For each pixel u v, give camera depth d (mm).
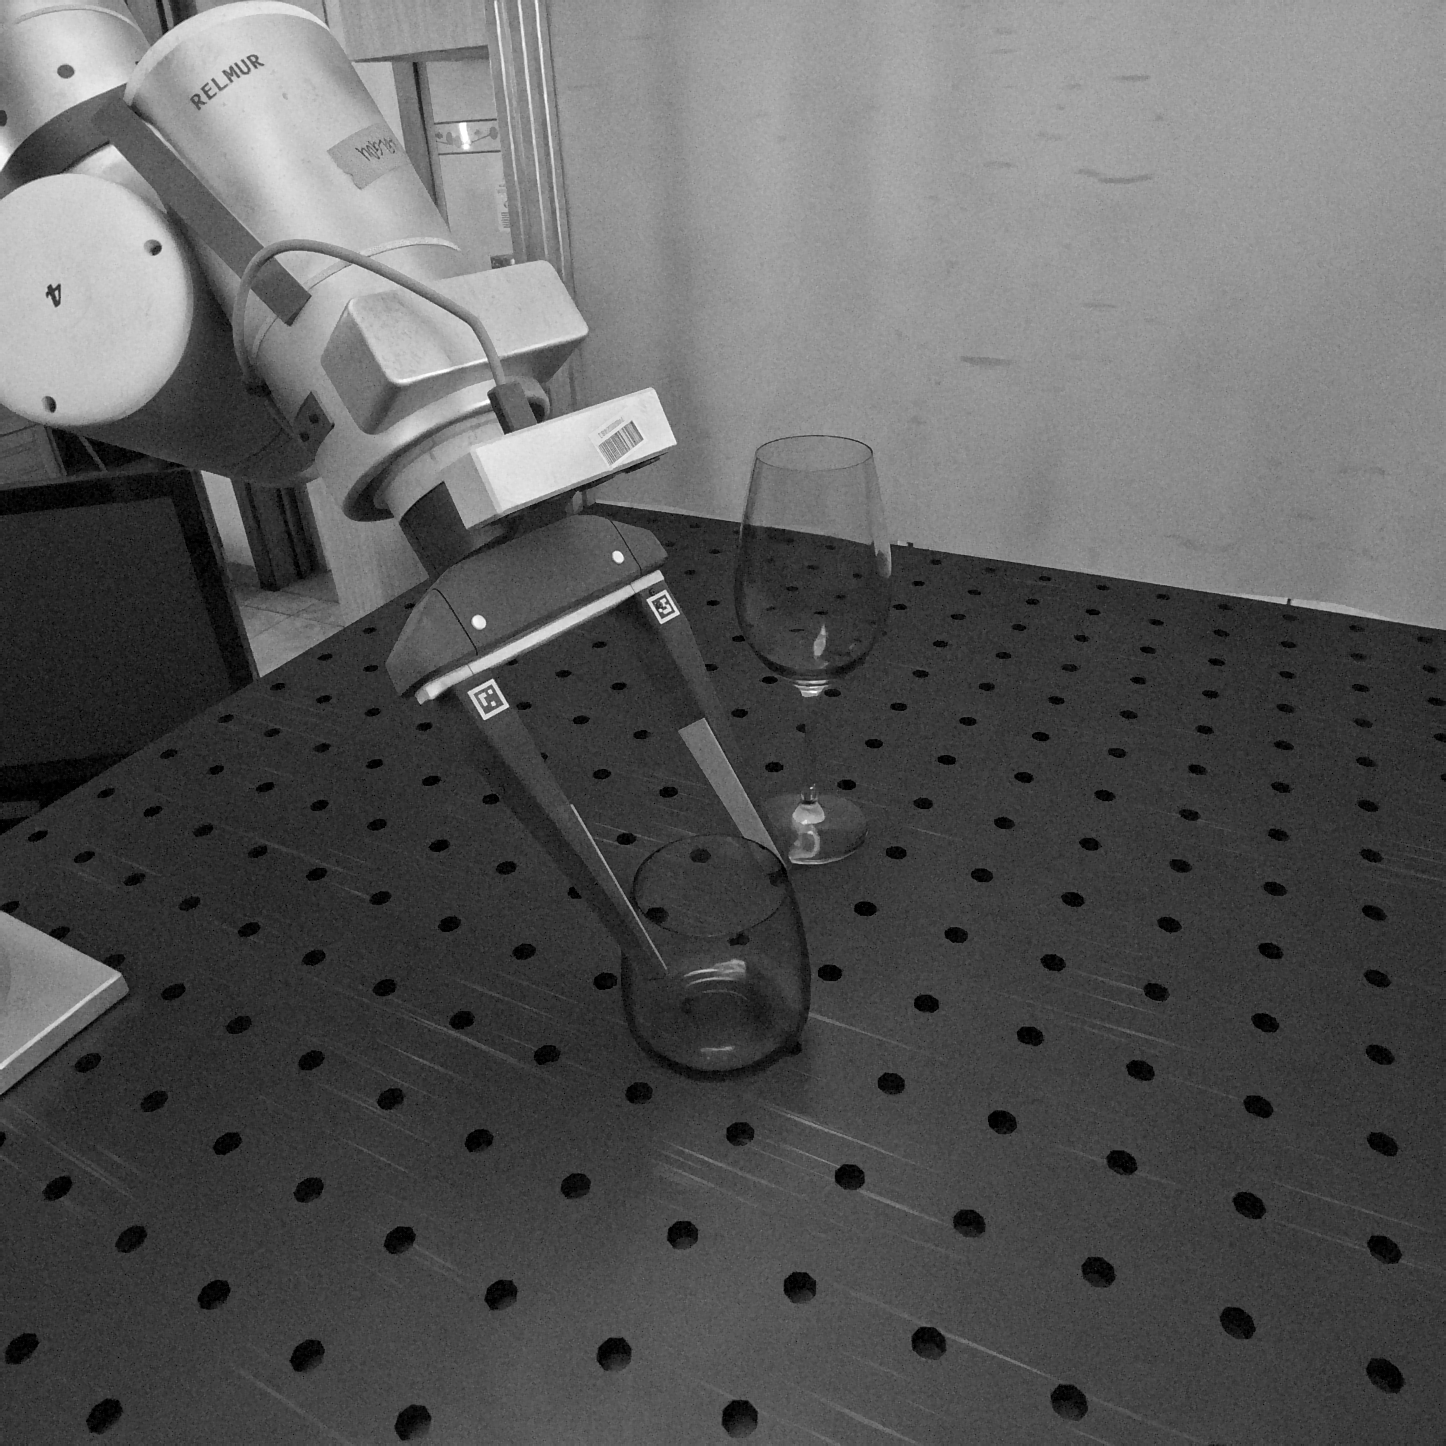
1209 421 801
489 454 341
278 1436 335
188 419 428
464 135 2070
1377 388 744
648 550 454
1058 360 837
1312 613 822
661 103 878
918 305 867
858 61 788
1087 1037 468
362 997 510
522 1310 372
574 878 412
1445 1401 324
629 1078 461
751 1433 332
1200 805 613
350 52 1741
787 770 664
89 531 1830
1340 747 658
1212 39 679
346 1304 375
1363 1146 410
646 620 452
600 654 812
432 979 519
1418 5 620
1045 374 845
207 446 463
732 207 890
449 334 365
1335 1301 357
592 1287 378
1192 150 718
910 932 533
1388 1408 324
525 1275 383
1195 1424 325
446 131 2083
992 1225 392
